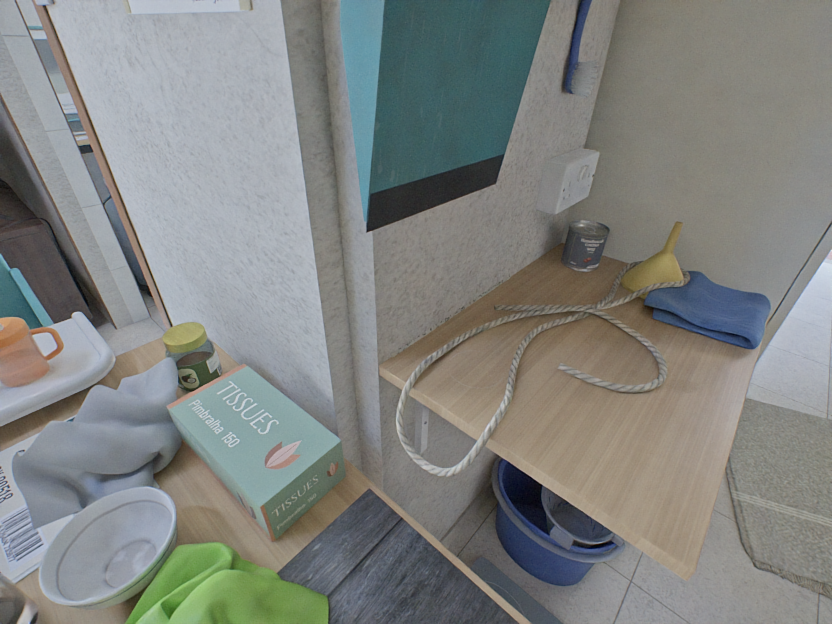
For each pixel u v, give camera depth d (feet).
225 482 1.638
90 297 7.123
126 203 3.010
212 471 1.730
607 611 3.489
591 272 2.597
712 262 2.514
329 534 1.575
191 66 1.556
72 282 6.053
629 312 2.220
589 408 1.628
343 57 1.204
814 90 1.941
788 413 5.402
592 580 3.687
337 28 1.173
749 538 4.011
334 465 1.680
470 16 1.162
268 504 1.438
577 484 1.346
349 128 1.311
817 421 5.300
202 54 1.469
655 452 1.460
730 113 2.174
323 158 1.396
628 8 2.275
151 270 3.360
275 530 1.530
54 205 5.398
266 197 1.590
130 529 1.525
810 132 2.007
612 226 2.822
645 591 3.624
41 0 2.303
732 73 2.105
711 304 2.180
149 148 2.220
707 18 2.082
